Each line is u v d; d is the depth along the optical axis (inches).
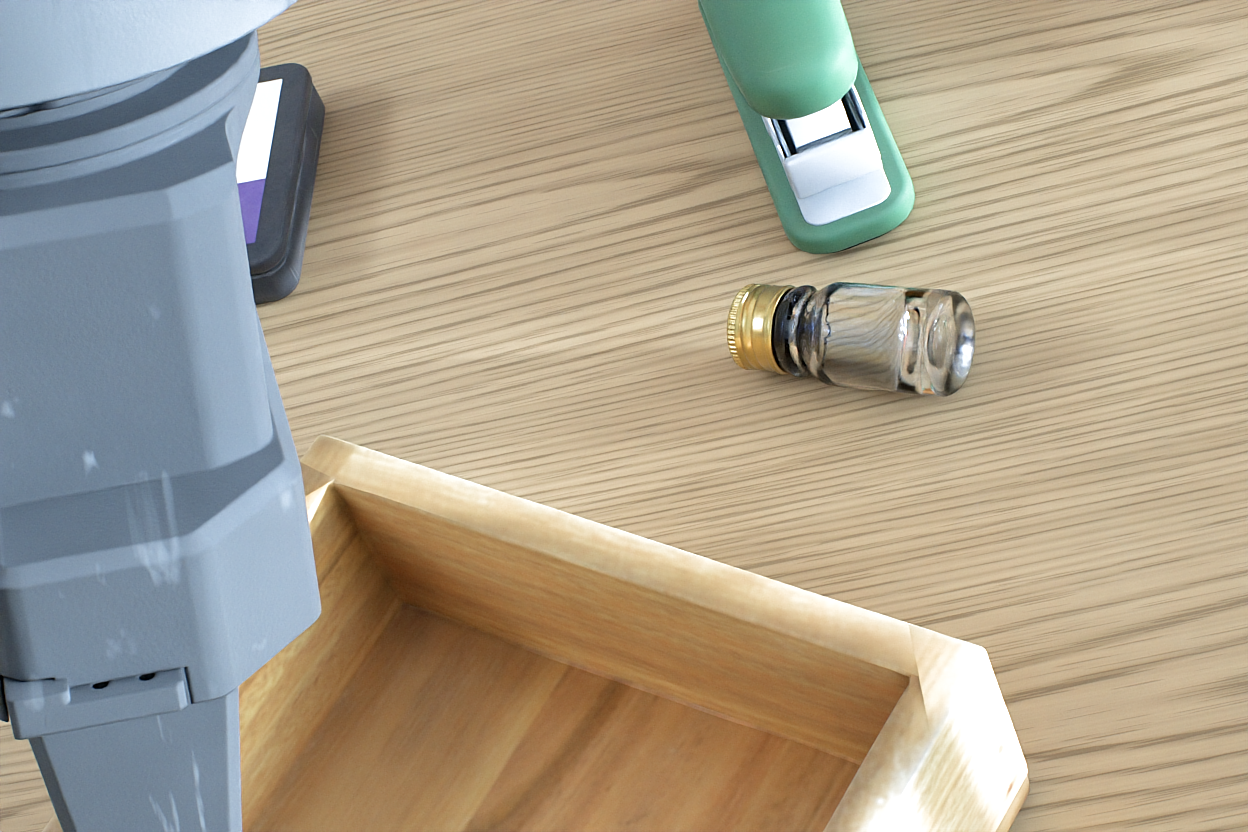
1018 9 27.31
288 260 27.53
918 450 24.53
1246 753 21.89
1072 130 26.20
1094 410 24.25
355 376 26.90
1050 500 23.83
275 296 27.64
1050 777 22.27
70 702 14.93
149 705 15.03
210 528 14.93
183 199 14.73
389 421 26.44
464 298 27.10
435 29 29.49
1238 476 23.43
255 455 15.48
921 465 24.43
